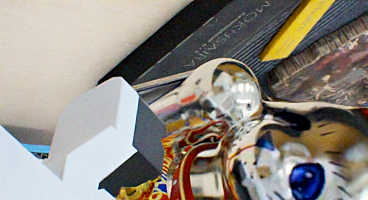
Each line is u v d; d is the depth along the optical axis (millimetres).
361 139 158
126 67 639
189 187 167
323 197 149
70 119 154
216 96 165
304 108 168
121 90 149
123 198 160
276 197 149
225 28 621
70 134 149
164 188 169
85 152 126
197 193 166
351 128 160
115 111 144
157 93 179
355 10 757
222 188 164
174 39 613
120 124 142
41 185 99
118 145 137
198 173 171
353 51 800
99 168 127
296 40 734
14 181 94
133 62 635
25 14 522
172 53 619
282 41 721
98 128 144
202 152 180
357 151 155
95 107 150
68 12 544
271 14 635
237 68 168
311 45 781
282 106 170
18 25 529
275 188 149
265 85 828
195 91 168
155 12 599
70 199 104
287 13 693
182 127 174
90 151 128
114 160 133
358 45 791
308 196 149
